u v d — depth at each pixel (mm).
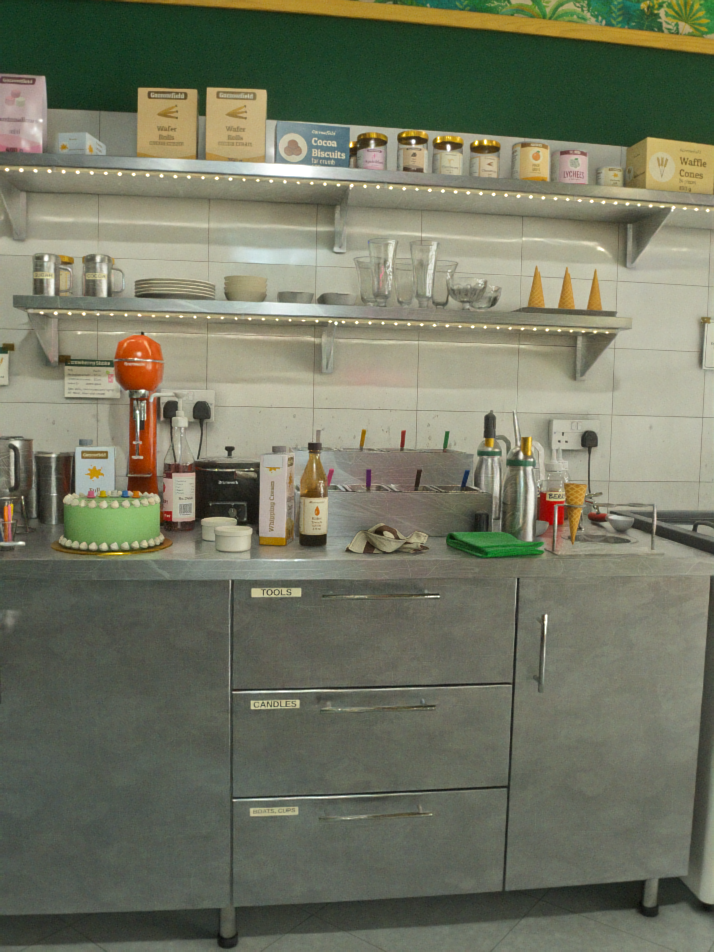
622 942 1822
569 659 1766
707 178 2206
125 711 1646
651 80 2391
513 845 1785
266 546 1787
